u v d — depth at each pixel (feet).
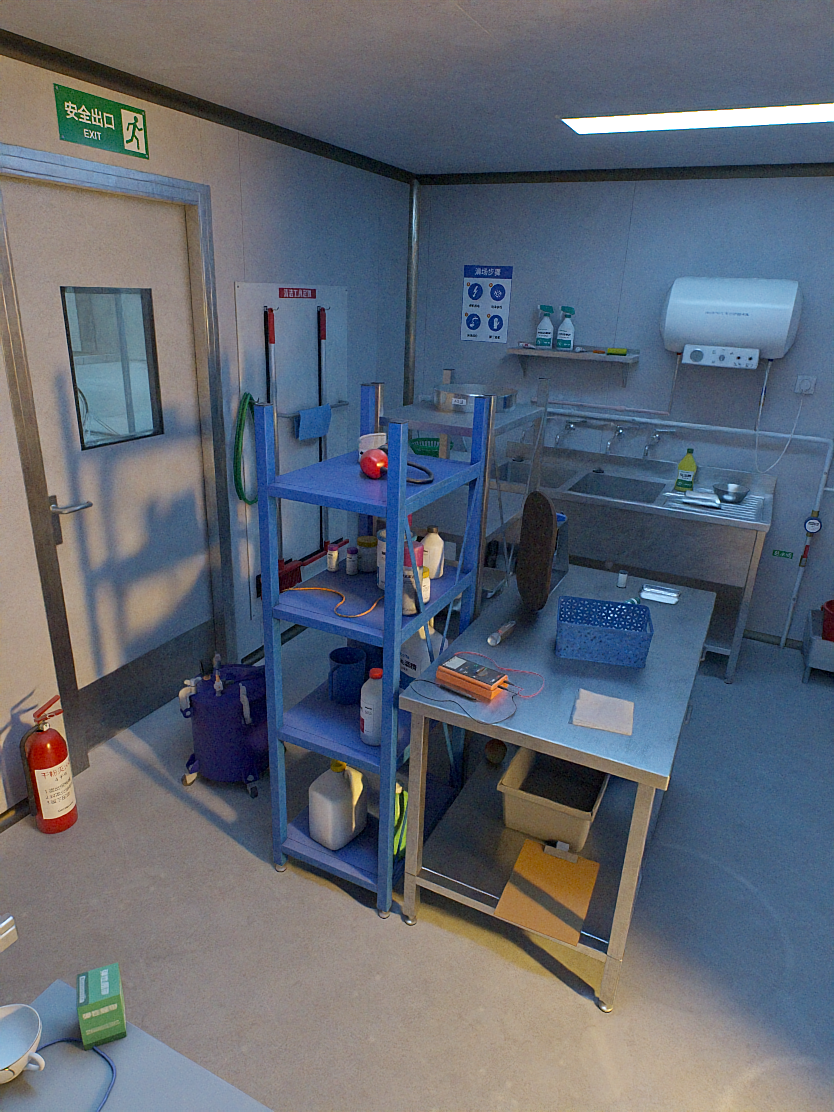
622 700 6.002
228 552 10.740
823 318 11.371
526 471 13.872
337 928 6.956
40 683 8.200
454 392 8.780
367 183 12.200
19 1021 3.246
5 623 7.653
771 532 12.689
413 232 13.844
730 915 7.294
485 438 6.951
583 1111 5.484
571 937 6.171
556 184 12.497
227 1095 3.094
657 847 8.157
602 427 13.435
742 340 10.956
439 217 13.578
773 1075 5.798
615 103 7.892
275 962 6.580
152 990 6.273
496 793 7.926
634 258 12.310
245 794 8.720
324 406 11.822
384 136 10.128
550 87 7.389
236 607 11.207
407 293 14.197
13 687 7.892
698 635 7.387
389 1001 6.266
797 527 12.477
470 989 6.404
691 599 8.271
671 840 8.272
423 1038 5.968
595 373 13.189
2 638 7.655
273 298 10.522
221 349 9.798
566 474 13.537
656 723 5.823
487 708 5.932
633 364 12.848
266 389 10.783
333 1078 5.638
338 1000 6.255
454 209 13.408
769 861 8.022
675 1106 5.545
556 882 6.742
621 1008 6.291
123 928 6.858
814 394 11.747
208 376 9.653
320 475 6.400
